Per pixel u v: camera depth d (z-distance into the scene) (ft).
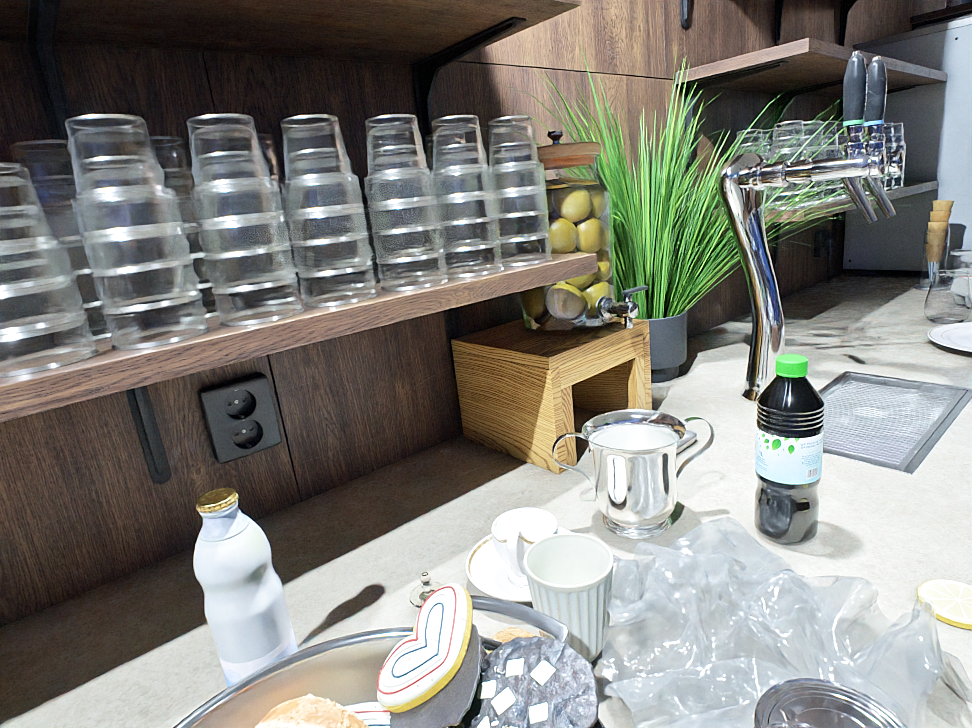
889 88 5.558
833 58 3.698
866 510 2.109
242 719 1.292
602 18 3.531
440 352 3.078
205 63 2.164
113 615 1.987
